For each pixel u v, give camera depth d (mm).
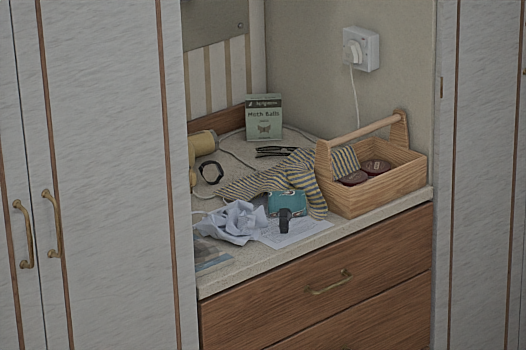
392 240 3160
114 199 2589
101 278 2626
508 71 3248
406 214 3165
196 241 2959
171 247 2718
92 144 2517
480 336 3499
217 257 2892
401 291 3238
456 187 3252
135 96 2548
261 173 3288
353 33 3209
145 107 2571
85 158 2516
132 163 2591
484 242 3390
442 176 3206
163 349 2789
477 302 3446
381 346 3251
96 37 2451
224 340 2899
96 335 2661
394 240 3165
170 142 2637
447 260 3314
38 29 2365
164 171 2649
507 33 3203
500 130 3297
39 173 2459
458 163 3230
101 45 2464
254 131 3453
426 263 3268
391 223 3140
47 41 2387
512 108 3301
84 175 2526
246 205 3036
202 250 2922
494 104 3251
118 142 2555
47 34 2382
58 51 2408
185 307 2794
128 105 2544
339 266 3067
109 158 2552
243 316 2915
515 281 3527
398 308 3250
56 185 2486
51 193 2490
